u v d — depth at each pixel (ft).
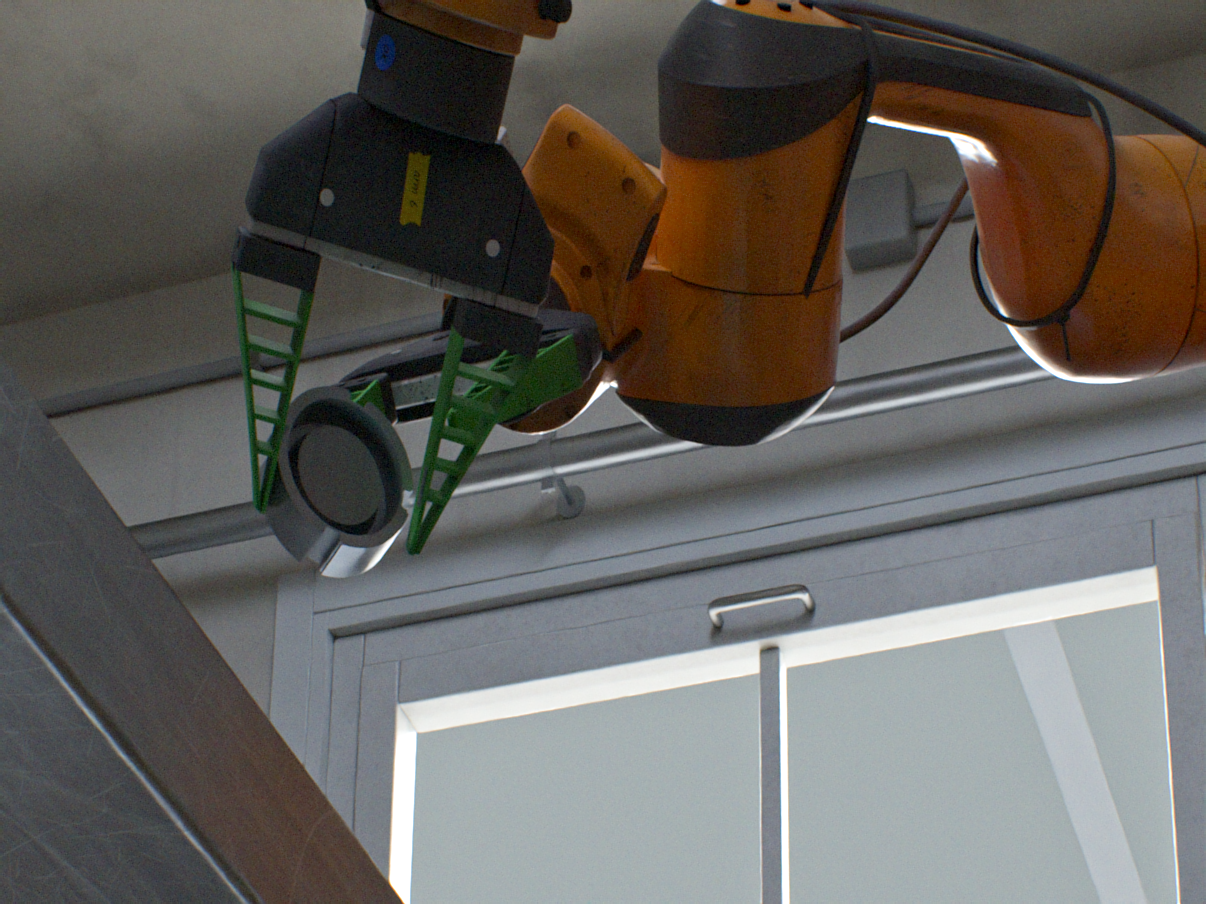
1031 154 5.205
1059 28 12.801
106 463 13.928
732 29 4.884
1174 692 11.728
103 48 12.976
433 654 12.924
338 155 4.015
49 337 14.365
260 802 2.232
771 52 4.860
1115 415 12.286
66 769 2.051
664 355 5.027
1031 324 5.342
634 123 13.319
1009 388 12.529
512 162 4.085
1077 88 5.283
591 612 12.799
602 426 13.112
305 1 12.744
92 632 2.000
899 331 12.821
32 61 13.041
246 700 2.232
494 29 3.983
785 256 4.926
